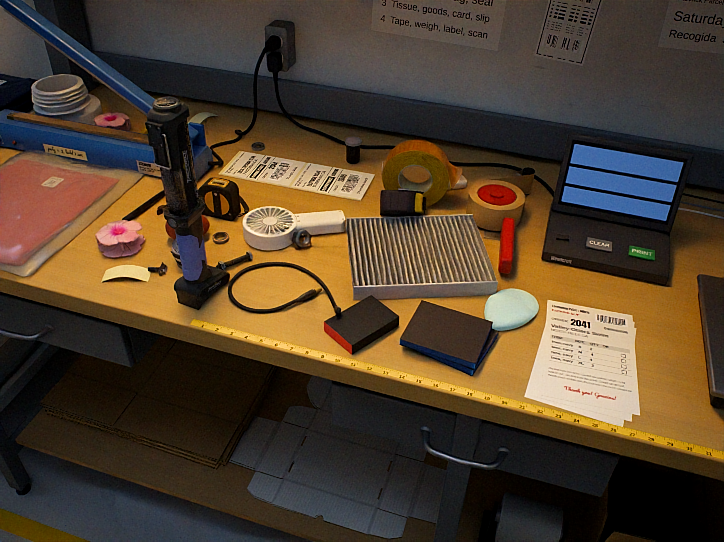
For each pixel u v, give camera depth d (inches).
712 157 52.77
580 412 36.78
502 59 55.09
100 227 49.27
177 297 42.67
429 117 58.41
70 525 68.22
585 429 36.08
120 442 67.13
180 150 36.30
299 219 48.52
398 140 60.80
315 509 61.66
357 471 64.97
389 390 39.14
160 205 51.70
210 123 62.58
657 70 51.77
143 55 65.78
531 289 44.91
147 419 67.09
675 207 46.68
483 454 42.25
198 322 41.64
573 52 52.91
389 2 55.05
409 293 43.64
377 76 59.49
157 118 34.43
